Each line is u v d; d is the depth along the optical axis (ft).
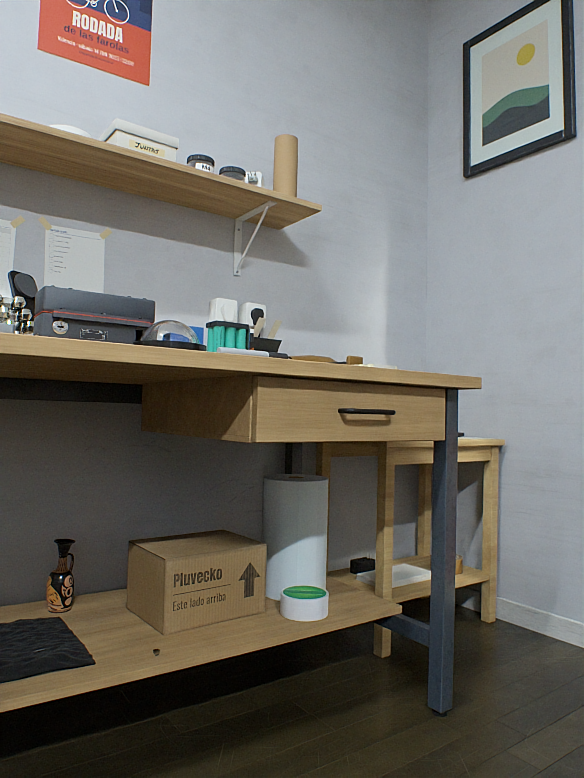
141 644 3.645
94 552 4.747
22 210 4.478
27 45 4.514
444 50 7.156
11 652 3.400
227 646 3.660
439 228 7.105
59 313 2.932
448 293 6.942
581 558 5.430
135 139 4.337
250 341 3.503
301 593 4.306
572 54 5.673
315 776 3.340
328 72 6.371
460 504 6.641
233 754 3.541
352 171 6.543
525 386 6.025
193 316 5.333
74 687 3.066
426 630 4.207
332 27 6.424
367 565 5.966
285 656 5.044
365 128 6.682
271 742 3.688
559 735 3.815
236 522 5.547
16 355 2.384
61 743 3.584
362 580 5.661
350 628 5.757
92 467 4.757
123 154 4.221
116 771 3.323
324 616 4.223
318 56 6.291
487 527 6.058
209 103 5.479
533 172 6.054
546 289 5.876
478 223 6.620
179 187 4.834
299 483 4.613
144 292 5.059
